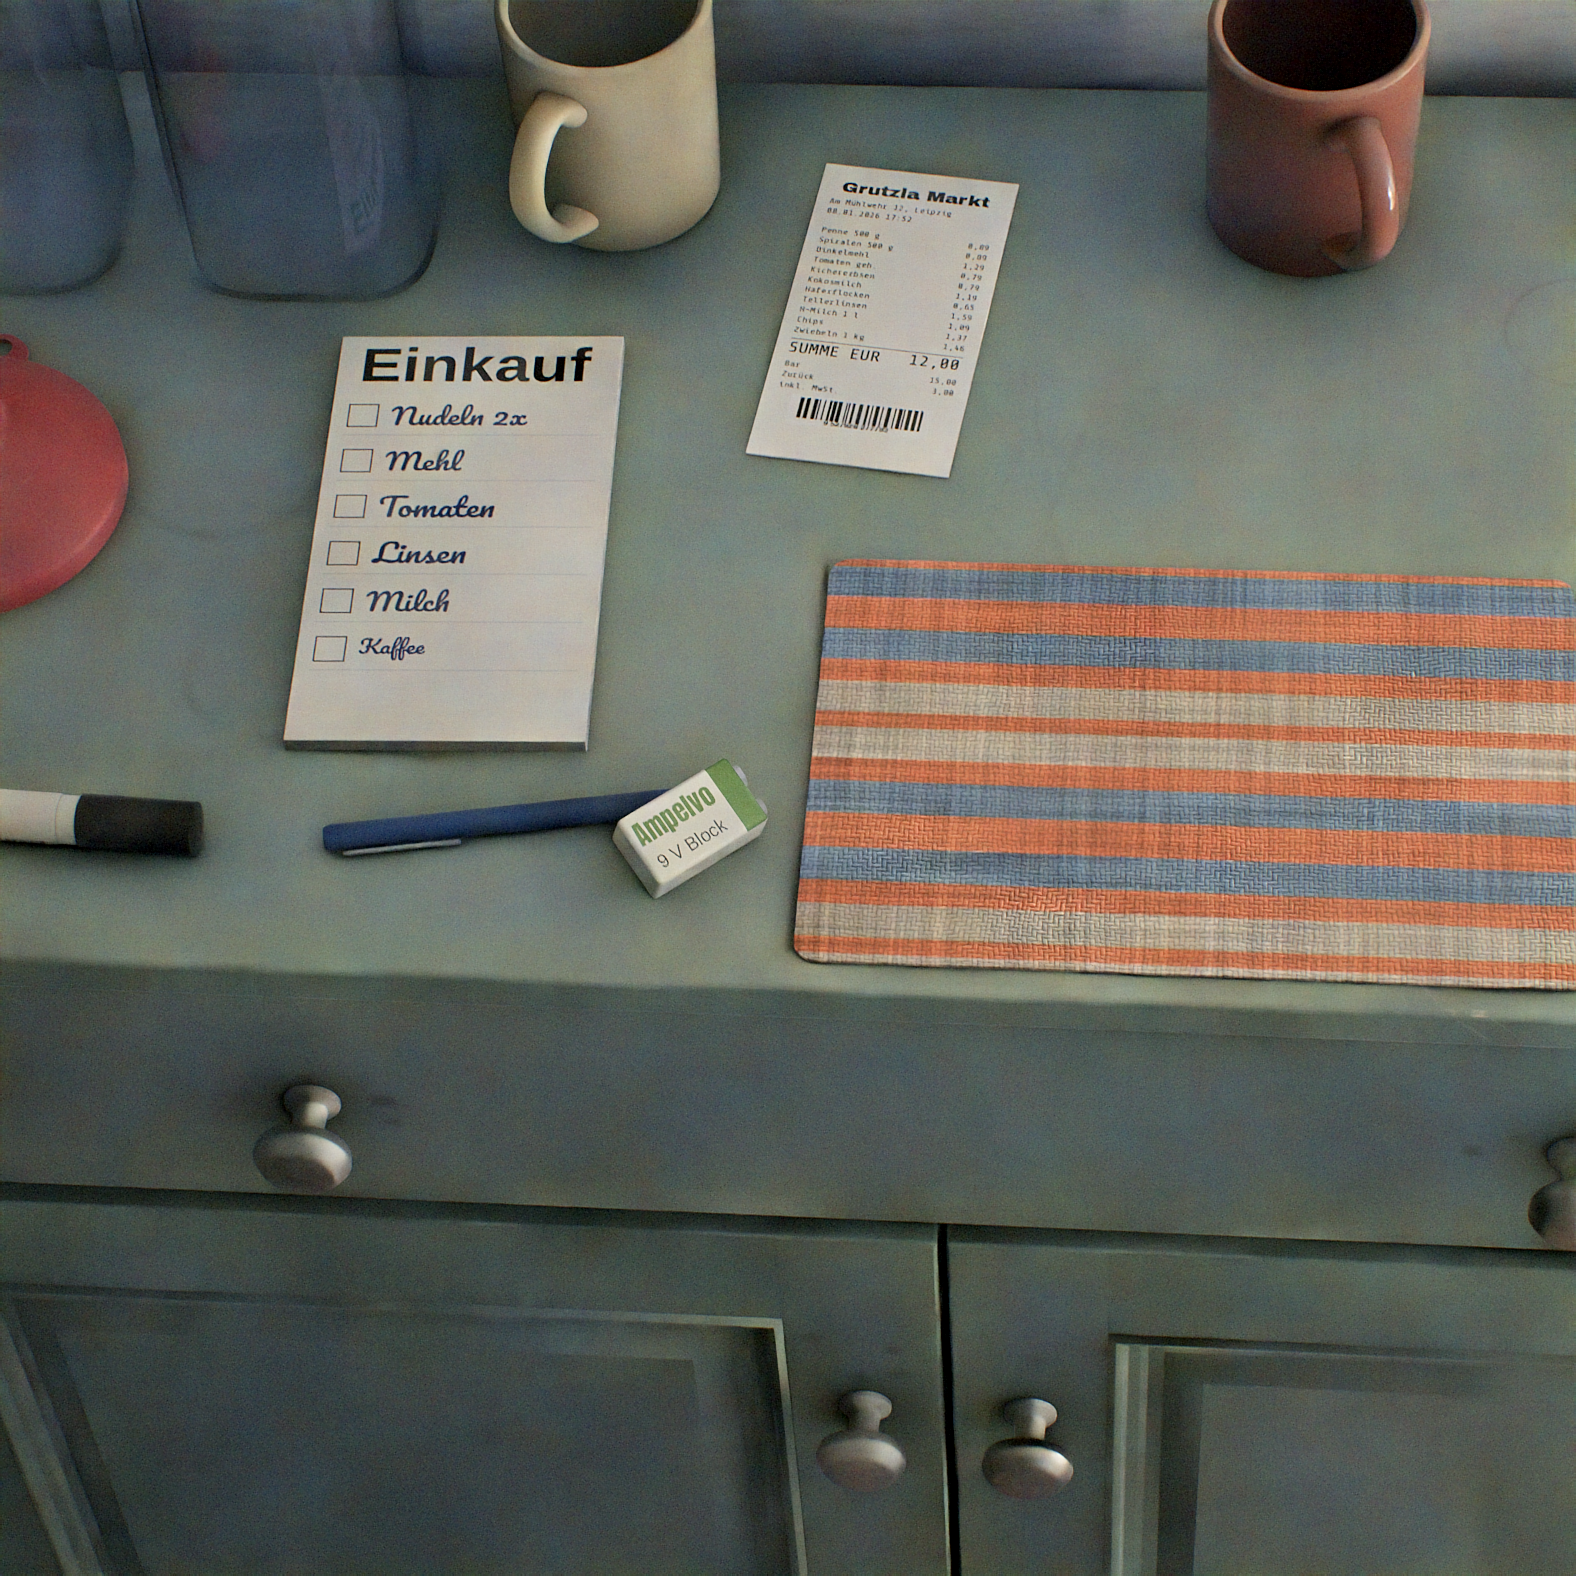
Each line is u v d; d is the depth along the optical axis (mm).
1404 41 1557
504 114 1667
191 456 1568
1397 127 1539
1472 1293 1535
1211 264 1598
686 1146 1500
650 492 1545
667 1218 1552
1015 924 1419
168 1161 1538
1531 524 1513
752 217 1626
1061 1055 1434
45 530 1526
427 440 1558
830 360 1578
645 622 1508
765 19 1669
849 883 1432
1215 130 1560
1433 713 1462
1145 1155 1480
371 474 1550
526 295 1608
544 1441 1686
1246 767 1453
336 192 1646
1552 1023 1388
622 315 1599
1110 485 1535
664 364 1583
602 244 1612
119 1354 1659
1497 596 1492
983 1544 1722
